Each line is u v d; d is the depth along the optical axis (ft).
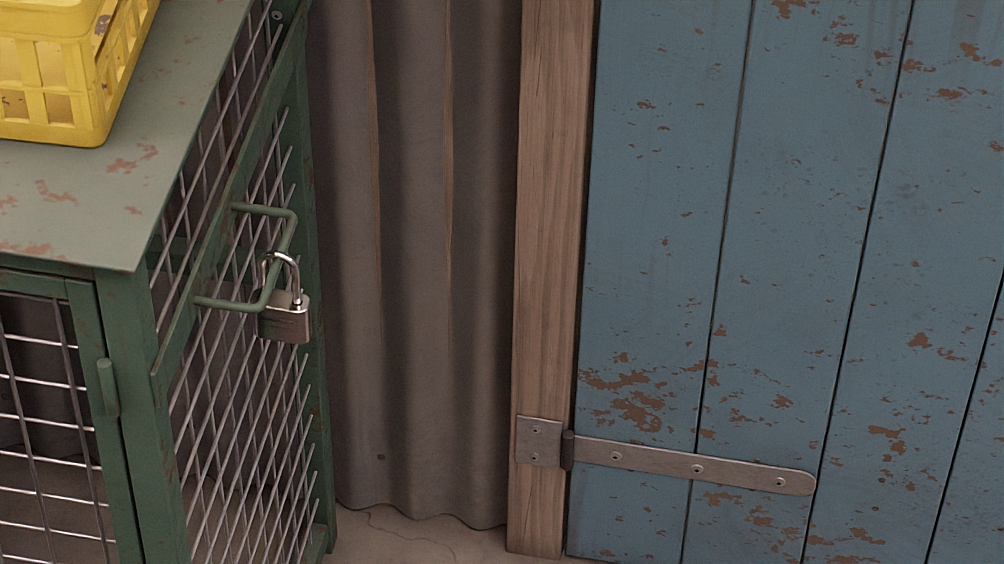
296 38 6.300
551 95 6.517
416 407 7.845
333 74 6.734
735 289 6.972
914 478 7.482
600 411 7.546
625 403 7.489
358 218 7.228
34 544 8.257
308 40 6.690
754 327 7.085
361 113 6.894
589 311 7.183
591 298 7.135
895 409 7.242
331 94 6.795
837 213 6.642
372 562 8.220
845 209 6.624
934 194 6.509
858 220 6.647
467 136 6.846
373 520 8.358
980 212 6.526
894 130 6.356
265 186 6.447
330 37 6.623
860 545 7.810
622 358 7.322
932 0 5.988
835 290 6.887
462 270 7.318
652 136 6.559
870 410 7.270
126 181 5.191
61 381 8.219
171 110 5.369
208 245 5.653
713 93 6.388
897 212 6.591
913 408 7.221
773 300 6.975
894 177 6.490
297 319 5.794
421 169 6.981
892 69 6.192
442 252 7.298
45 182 5.185
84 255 5.018
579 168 6.715
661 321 7.150
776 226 6.733
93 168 5.221
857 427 7.346
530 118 6.602
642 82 6.410
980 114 6.250
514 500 8.014
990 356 6.969
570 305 7.180
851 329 7.003
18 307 7.869
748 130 6.467
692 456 7.610
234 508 8.389
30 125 5.229
